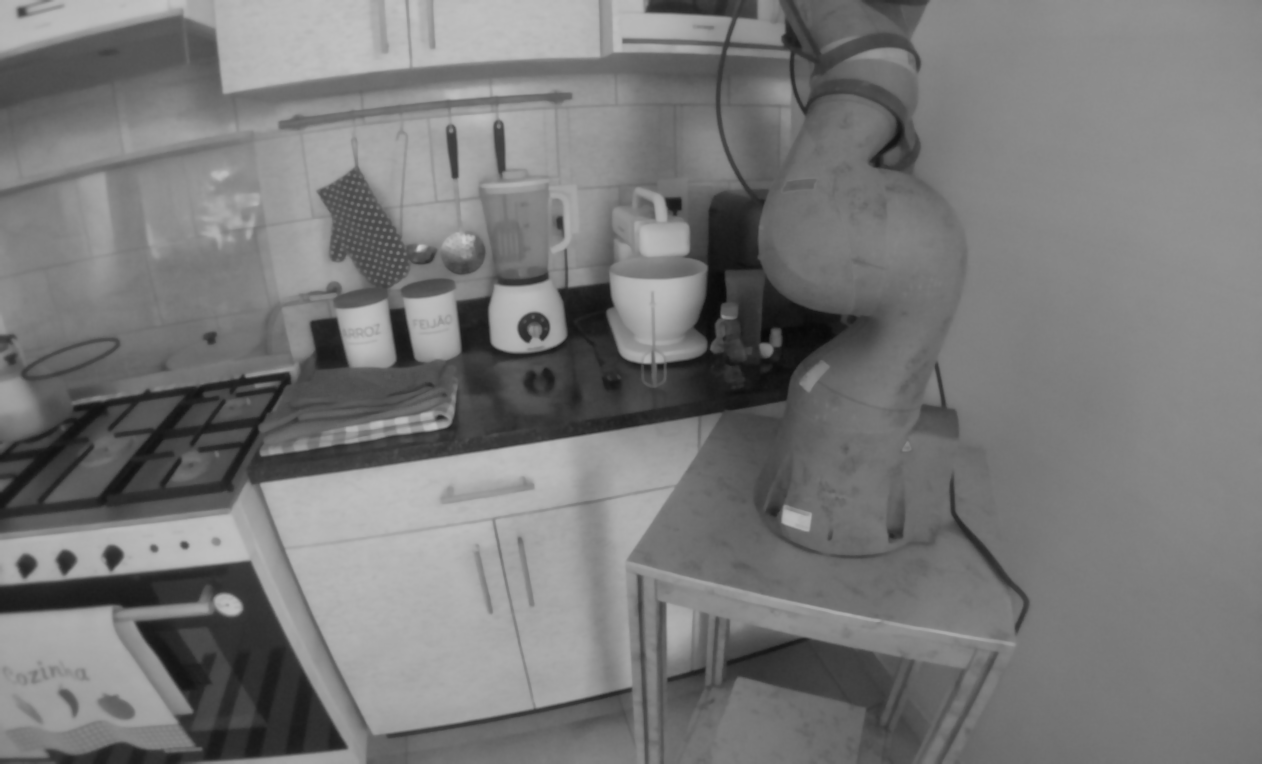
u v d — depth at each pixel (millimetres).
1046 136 784
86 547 736
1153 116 604
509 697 1244
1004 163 878
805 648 1566
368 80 1017
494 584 1106
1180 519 640
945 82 965
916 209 565
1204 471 603
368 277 1262
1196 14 506
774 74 1375
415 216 1338
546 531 1092
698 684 1474
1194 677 603
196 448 963
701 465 892
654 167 1462
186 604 777
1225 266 549
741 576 666
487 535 1058
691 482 851
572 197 1423
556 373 1177
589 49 1010
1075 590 826
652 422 1032
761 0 1003
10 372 878
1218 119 518
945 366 1107
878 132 615
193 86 1061
